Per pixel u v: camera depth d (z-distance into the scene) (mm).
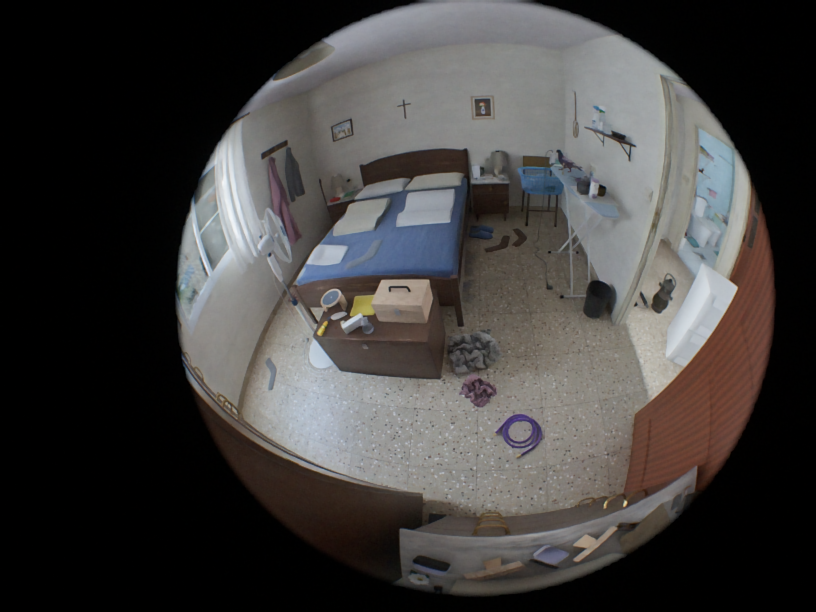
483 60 1781
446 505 1008
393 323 1425
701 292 1160
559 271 2351
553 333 1851
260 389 1455
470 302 2126
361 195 2626
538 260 2483
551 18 549
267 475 171
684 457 520
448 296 1737
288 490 203
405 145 2635
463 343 1712
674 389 886
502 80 2000
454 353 1654
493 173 2903
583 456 1164
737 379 365
